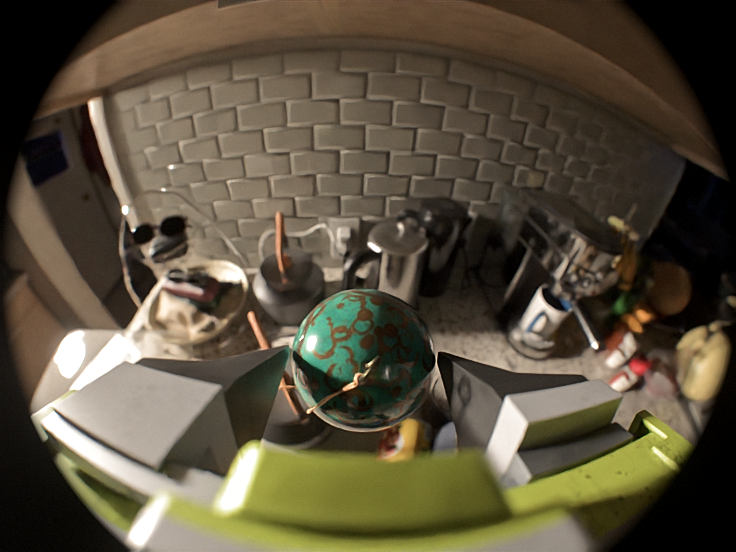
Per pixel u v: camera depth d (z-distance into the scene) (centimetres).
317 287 51.1
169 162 44.4
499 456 5.1
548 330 43.6
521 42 22.1
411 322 11.0
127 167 42.6
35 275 58.5
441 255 52.3
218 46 29.0
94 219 142.7
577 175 52.6
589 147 47.3
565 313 40.1
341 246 57.8
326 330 10.3
